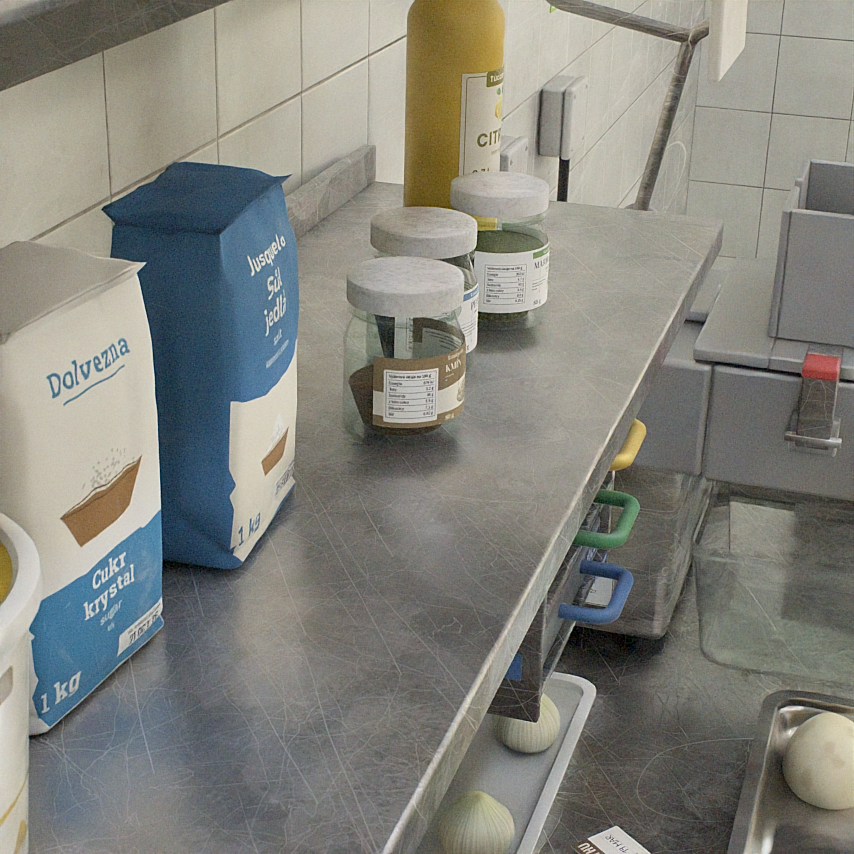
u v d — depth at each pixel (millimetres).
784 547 1959
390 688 661
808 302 1553
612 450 910
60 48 559
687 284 1134
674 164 3134
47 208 898
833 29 3154
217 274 687
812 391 1508
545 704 1546
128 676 664
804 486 1572
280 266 743
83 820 579
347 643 692
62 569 607
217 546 739
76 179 924
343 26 1299
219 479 723
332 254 1174
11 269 608
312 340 1016
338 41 1293
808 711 1590
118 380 621
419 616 713
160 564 680
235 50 1107
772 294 1563
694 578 1884
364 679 666
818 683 1687
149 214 693
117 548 641
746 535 1985
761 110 3253
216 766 610
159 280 693
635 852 1426
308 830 577
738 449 1578
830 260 1531
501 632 703
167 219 687
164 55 1007
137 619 668
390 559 760
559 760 1485
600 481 885
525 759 1546
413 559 761
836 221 1516
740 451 1578
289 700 651
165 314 697
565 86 1983
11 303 577
